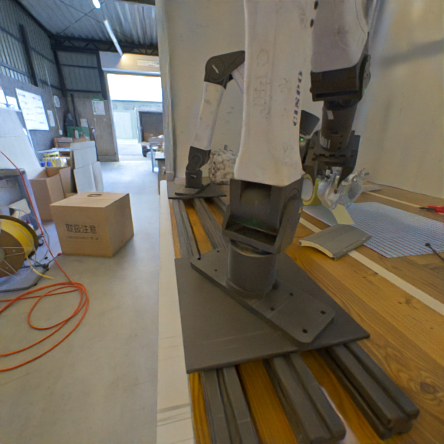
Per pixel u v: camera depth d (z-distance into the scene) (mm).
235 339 231
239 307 274
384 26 1102
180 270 345
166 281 382
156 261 2062
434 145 923
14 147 3289
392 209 760
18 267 1644
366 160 1226
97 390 1037
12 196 1966
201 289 304
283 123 217
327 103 424
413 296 354
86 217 1984
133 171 6652
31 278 1801
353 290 364
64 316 1439
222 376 207
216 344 225
